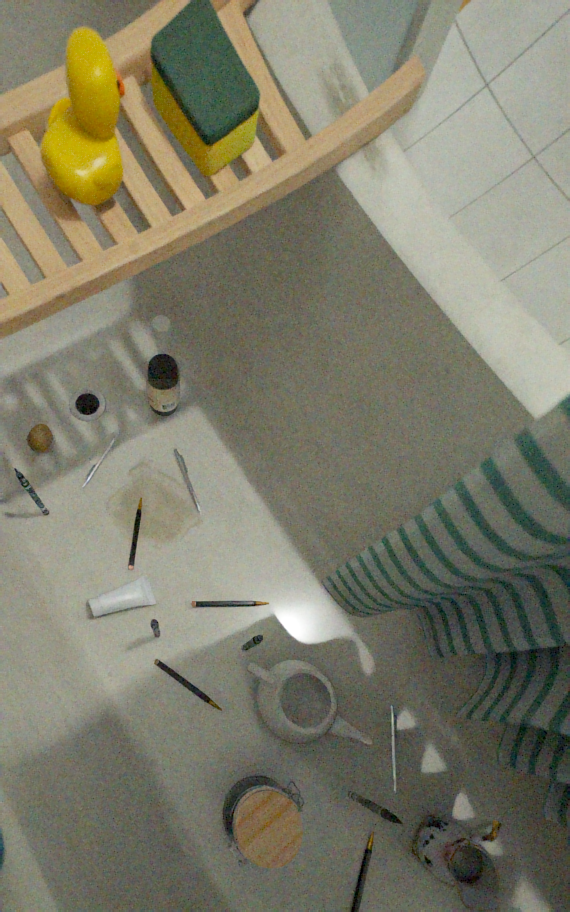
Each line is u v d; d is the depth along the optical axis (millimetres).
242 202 493
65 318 938
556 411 293
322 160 512
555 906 753
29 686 562
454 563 429
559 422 293
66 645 790
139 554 866
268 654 831
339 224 555
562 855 742
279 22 559
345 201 538
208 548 873
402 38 1182
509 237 1203
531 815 758
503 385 484
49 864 384
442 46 1225
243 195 493
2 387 928
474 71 1288
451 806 786
